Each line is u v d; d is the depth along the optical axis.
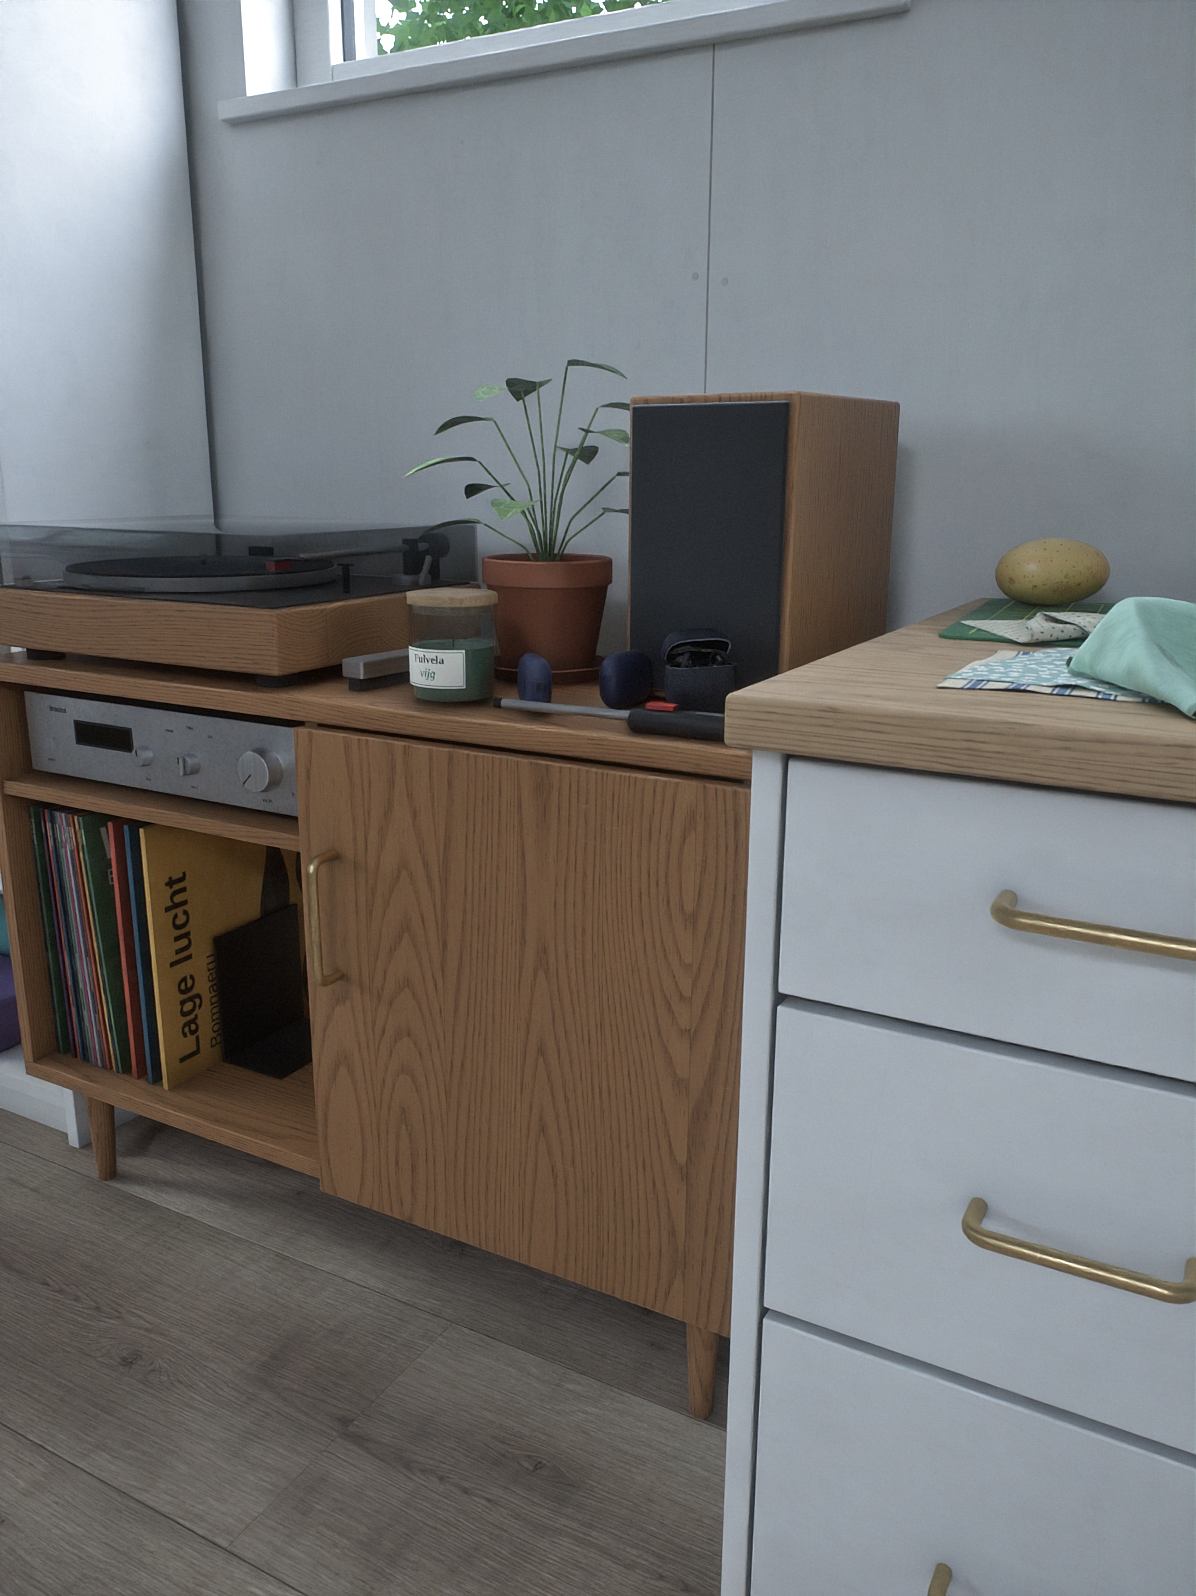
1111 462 1.148
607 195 1.327
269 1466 1.107
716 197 1.271
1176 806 0.590
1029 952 0.639
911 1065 0.685
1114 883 0.611
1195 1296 0.609
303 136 1.496
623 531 1.406
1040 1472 0.702
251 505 1.665
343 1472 1.101
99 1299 1.326
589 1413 1.171
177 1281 1.356
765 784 0.693
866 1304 0.733
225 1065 1.484
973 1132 0.676
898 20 1.153
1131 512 1.149
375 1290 1.345
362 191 1.473
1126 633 0.670
